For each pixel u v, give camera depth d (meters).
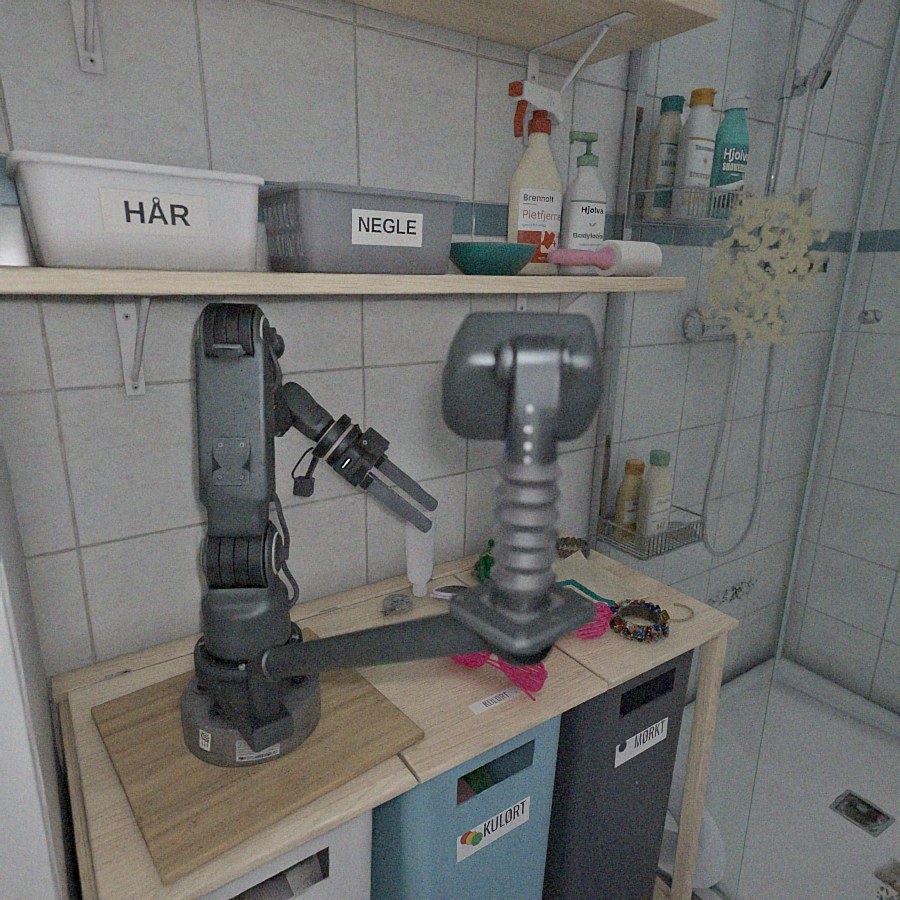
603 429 1.271
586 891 1.004
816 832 1.367
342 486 0.990
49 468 0.762
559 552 1.161
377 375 0.977
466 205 0.994
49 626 0.804
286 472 0.931
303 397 0.823
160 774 0.647
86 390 0.764
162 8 0.719
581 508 1.321
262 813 0.602
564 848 0.988
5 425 0.728
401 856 0.782
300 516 0.962
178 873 0.548
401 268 0.741
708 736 1.048
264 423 0.630
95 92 0.703
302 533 0.970
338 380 0.943
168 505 0.848
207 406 0.624
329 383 0.936
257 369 0.624
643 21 0.873
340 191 0.669
